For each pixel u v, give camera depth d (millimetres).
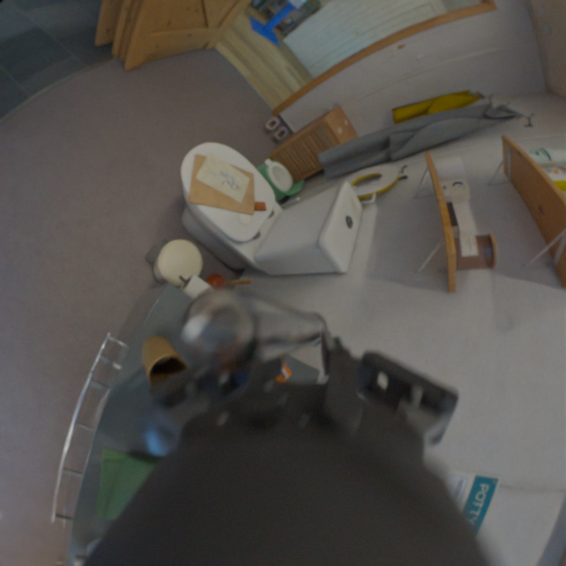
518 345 219
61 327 513
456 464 186
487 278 329
